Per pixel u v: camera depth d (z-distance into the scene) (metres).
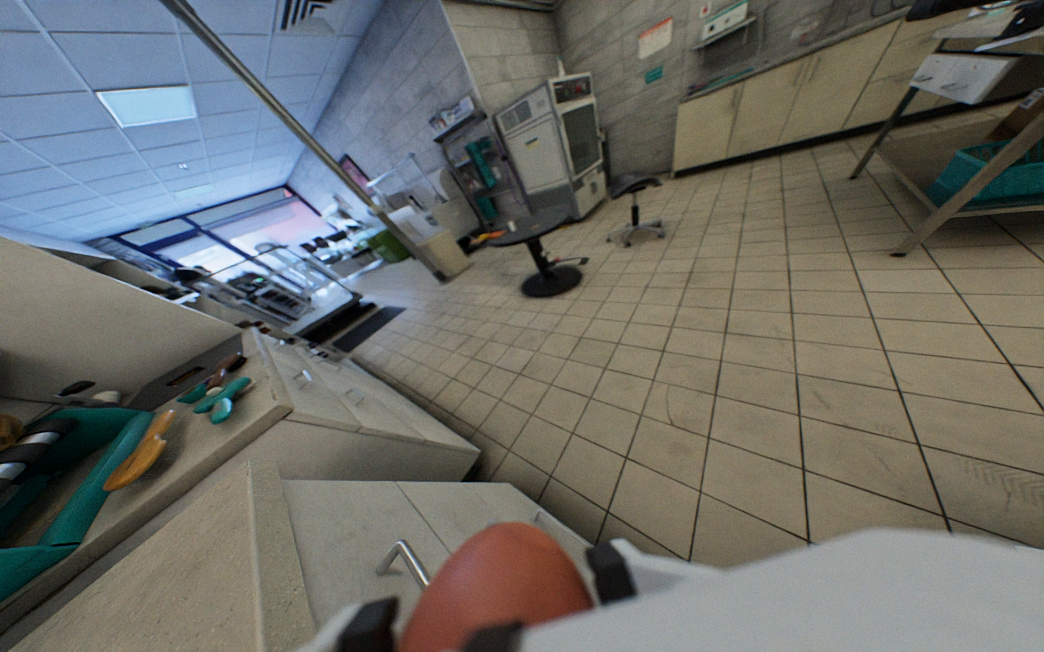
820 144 2.194
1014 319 0.711
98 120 1.753
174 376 0.766
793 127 2.145
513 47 2.225
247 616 0.138
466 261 2.967
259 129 2.783
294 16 1.623
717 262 1.390
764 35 2.080
